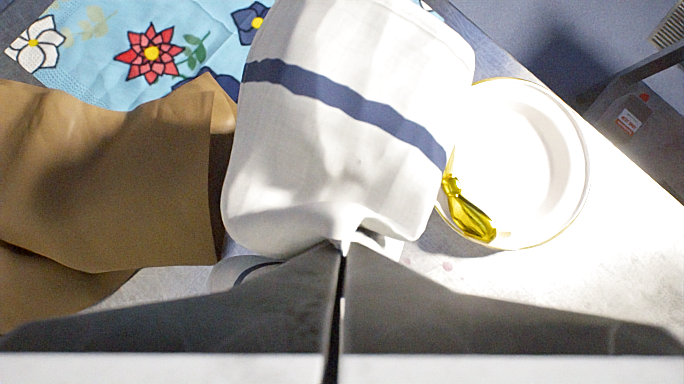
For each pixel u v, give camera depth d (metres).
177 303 0.052
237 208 0.134
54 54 0.280
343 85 0.121
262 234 0.112
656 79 1.299
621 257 0.292
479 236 0.257
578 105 1.274
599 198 0.295
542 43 1.286
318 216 0.092
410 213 0.121
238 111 0.157
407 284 0.060
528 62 1.277
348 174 0.125
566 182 0.280
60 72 0.279
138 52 0.283
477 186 0.286
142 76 0.282
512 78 0.278
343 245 0.083
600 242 0.292
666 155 1.063
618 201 0.296
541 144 0.291
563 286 0.287
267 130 0.129
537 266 0.288
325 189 0.130
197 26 0.286
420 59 0.129
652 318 0.289
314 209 0.094
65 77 0.279
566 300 0.287
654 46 1.310
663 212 0.297
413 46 0.129
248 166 0.135
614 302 0.289
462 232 0.265
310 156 0.126
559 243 0.290
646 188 0.298
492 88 0.280
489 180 0.287
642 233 0.295
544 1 1.301
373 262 0.074
